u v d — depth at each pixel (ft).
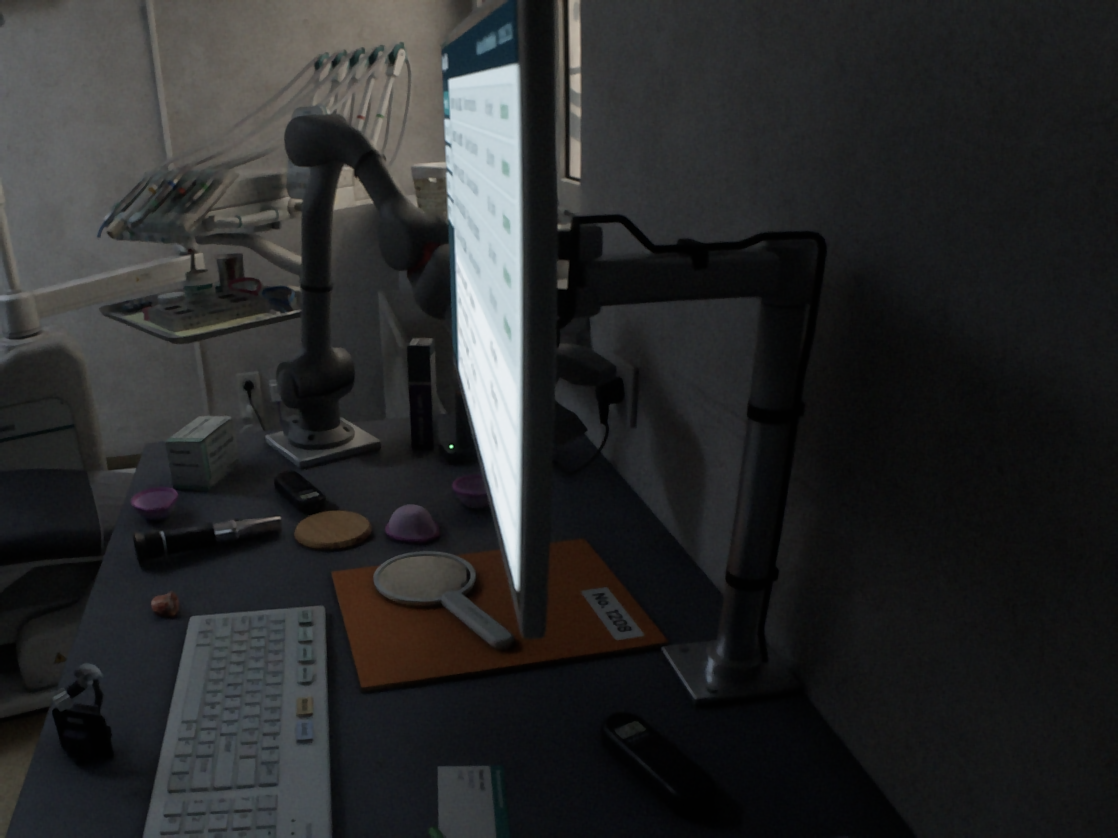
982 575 1.753
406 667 2.867
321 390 4.481
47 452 8.198
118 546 3.878
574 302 1.916
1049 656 1.562
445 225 3.544
